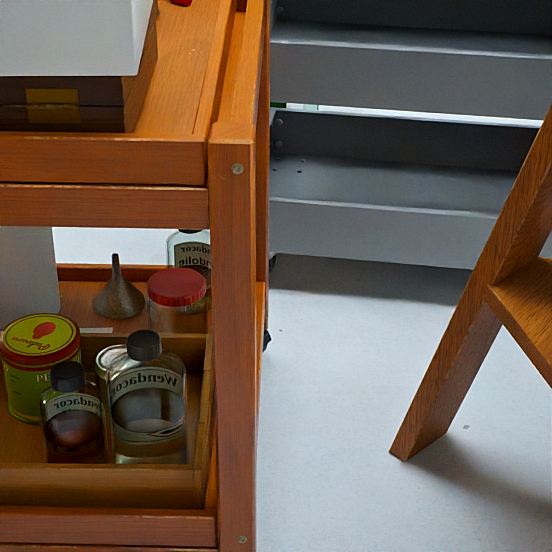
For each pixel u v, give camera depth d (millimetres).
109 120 848
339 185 1811
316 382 1469
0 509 1046
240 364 936
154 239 1802
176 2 1189
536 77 1422
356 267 1728
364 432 1380
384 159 1891
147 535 1052
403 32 1740
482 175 1846
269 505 1266
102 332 1339
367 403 1431
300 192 1788
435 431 1335
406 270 1721
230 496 1015
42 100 840
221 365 937
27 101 841
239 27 1183
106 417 1191
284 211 1585
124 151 841
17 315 1324
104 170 850
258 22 1090
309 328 1580
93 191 858
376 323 1592
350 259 1749
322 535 1226
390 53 1438
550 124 996
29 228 1278
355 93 1474
